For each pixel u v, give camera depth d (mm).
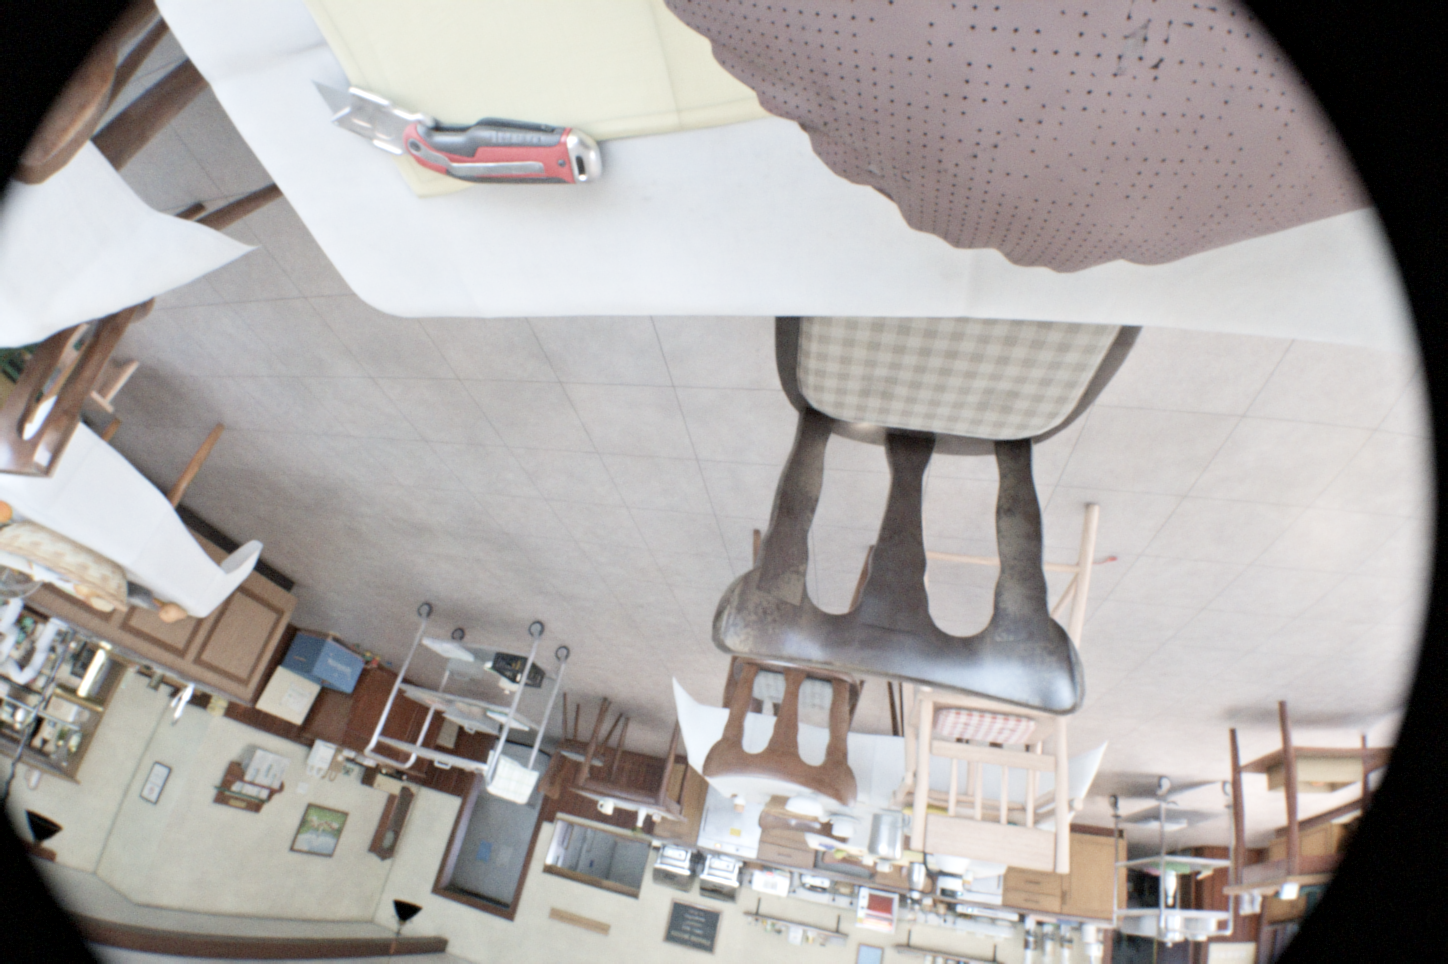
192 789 4989
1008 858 1392
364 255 447
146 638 3384
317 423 2309
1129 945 8708
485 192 380
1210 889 5653
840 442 1721
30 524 1610
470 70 313
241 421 2444
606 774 7638
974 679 788
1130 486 1592
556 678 4060
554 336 1616
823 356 810
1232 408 1288
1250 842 5464
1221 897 5583
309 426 2344
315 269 1587
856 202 333
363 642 5768
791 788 2198
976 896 5685
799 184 332
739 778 2258
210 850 5141
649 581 2882
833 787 1786
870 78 168
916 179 199
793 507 878
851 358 798
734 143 321
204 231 790
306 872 6224
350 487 2746
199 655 3721
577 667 4601
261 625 4156
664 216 368
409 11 290
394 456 2393
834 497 1956
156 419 2629
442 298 470
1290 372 1165
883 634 836
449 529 2892
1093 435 1472
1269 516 1545
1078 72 142
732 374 1588
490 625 4158
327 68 324
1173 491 1565
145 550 1733
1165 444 1434
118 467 1631
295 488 2913
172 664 3540
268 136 371
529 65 305
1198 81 134
